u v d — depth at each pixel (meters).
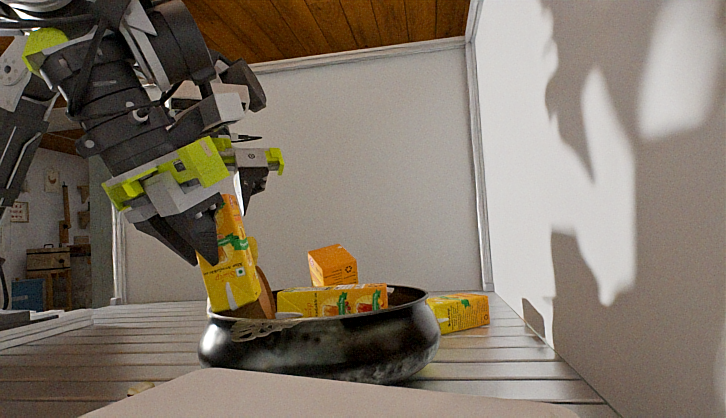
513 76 0.573
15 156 0.638
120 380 0.454
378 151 1.003
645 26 0.231
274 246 1.035
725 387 0.186
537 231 0.500
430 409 0.175
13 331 0.647
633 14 0.243
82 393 0.414
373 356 0.337
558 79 0.384
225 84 0.498
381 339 0.346
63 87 0.319
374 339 0.344
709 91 0.183
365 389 0.202
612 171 0.285
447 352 0.479
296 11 2.116
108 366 0.516
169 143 0.355
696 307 0.202
